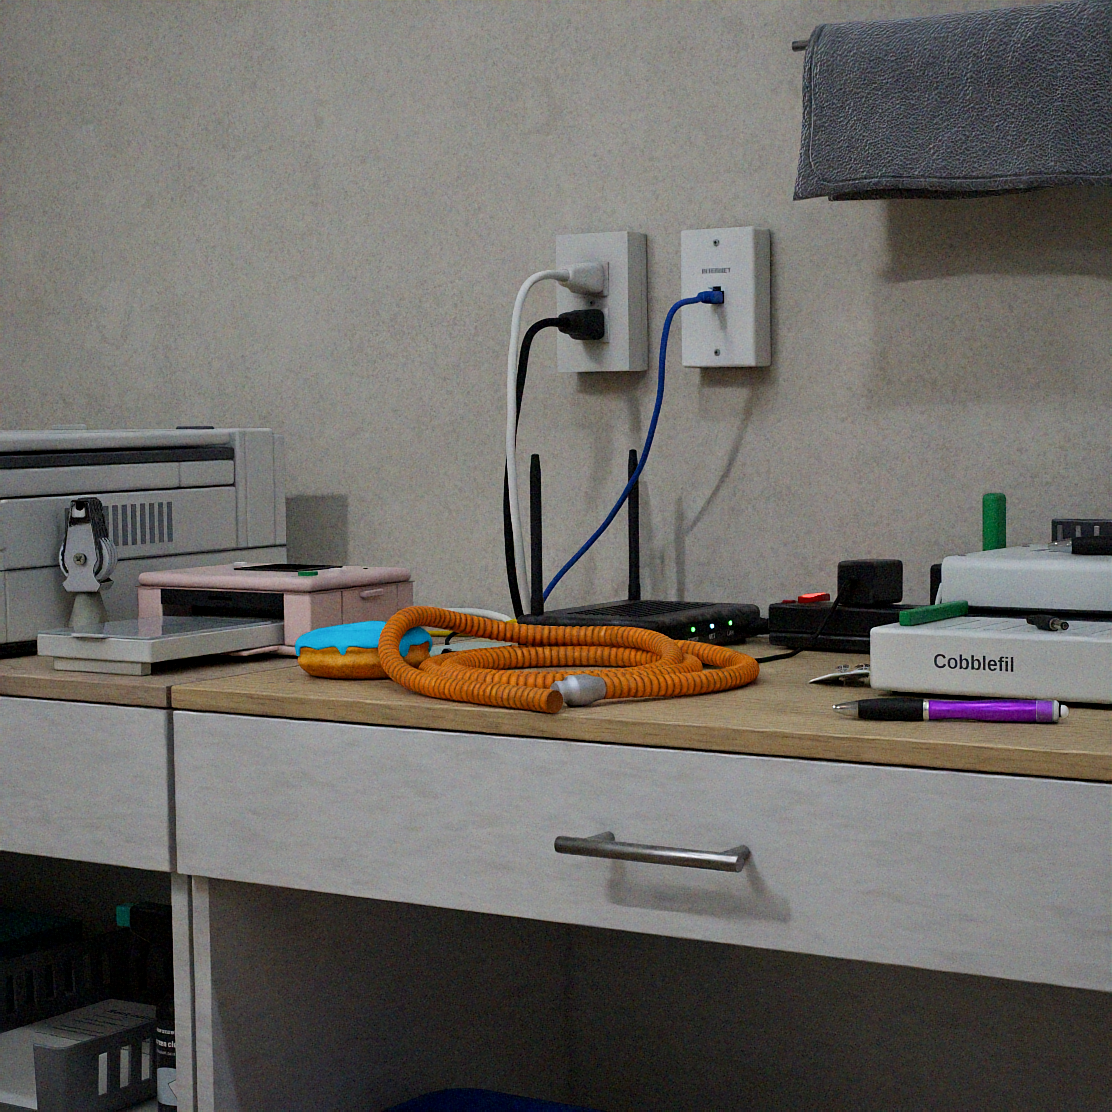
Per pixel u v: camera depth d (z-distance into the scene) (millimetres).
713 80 2016
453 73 2160
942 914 1392
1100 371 1848
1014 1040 1898
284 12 2261
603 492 2101
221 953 1739
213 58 2311
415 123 2186
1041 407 1876
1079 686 1514
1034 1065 1890
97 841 1758
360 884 1626
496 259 2147
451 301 2177
